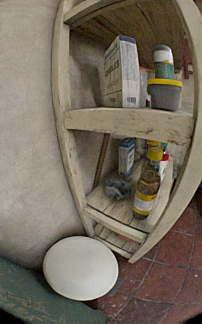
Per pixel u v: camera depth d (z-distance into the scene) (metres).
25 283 0.092
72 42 0.226
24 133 0.217
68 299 0.137
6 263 0.113
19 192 0.224
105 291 0.136
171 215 0.175
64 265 0.203
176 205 0.162
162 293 0.176
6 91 0.147
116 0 0.060
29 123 0.223
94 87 0.382
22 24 0.073
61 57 0.190
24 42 0.117
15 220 0.207
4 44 0.079
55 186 0.333
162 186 0.495
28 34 0.109
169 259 0.403
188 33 0.052
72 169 0.326
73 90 0.307
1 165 0.176
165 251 0.471
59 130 0.278
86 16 0.121
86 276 0.176
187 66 0.640
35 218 0.271
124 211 0.388
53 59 0.193
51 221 0.332
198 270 0.216
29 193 0.252
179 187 0.149
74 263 0.215
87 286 0.145
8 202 0.193
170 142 0.142
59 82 0.216
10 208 0.197
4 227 0.171
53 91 0.236
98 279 0.171
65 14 0.109
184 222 0.645
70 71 0.272
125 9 0.099
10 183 0.200
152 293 0.200
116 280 0.176
